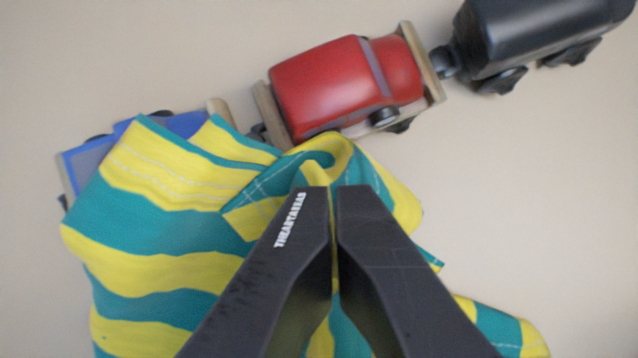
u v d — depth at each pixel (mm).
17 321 197
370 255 105
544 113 198
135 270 146
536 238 194
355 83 151
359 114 160
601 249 193
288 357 105
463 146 198
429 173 198
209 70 204
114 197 135
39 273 199
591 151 196
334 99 151
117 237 138
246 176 157
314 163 139
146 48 206
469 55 173
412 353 87
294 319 105
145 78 205
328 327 143
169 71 205
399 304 95
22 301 198
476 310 182
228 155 143
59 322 197
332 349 144
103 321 164
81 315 197
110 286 149
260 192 164
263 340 90
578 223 194
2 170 203
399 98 164
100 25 207
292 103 153
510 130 198
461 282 193
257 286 100
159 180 136
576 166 196
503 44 157
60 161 169
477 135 198
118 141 137
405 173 198
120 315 164
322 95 151
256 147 150
